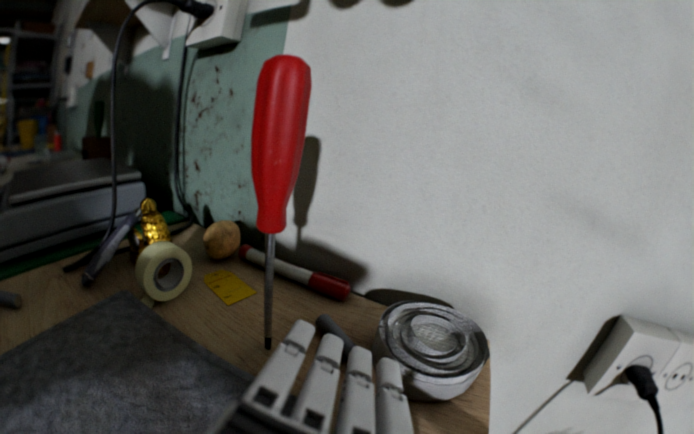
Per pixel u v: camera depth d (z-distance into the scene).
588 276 0.172
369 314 0.249
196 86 0.349
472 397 0.154
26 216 0.181
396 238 0.259
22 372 0.079
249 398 0.078
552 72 0.156
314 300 0.260
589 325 0.175
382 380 0.128
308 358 0.186
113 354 0.134
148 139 0.450
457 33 0.186
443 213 0.232
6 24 1.348
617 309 0.157
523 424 0.223
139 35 0.419
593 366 0.165
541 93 0.166
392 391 0.118
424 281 0.255
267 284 0.165
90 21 0.324
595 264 0.168
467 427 0.129
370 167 0.255
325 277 0.271
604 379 0.141
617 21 0.105
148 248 0.200
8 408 0.051
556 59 0.150
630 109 0.124
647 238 0.134
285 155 0.131
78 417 0.079
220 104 0.331
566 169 0.170
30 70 1.135
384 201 0.256
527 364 0.214
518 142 0.186
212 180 0.370
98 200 0.274
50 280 0.177
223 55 0.311
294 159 0.135
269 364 0.102
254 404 0.069
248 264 0.306
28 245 0.186
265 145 0.126
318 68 0.255
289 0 0.248
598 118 0.144
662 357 0.103
